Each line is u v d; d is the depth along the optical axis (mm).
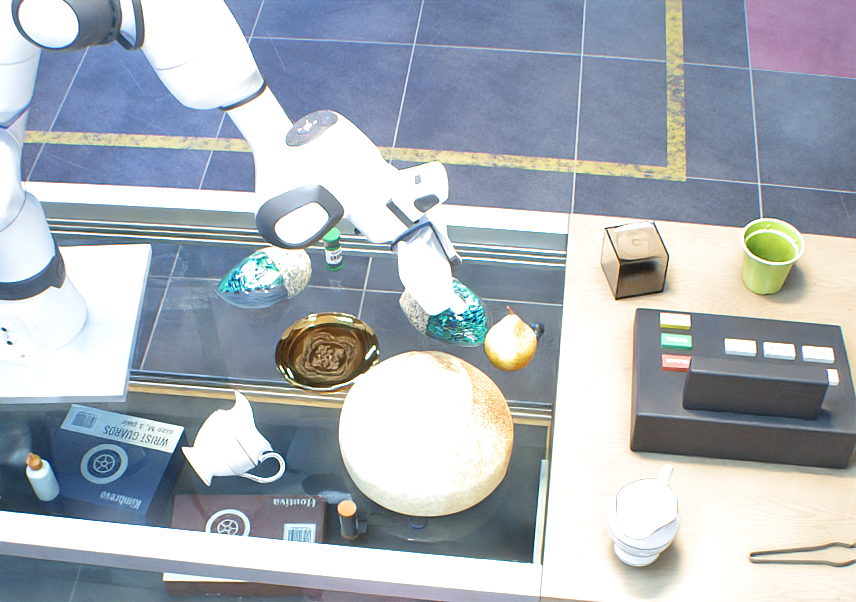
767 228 1886
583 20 3828
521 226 2000
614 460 1740
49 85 3739
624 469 1731
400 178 1606
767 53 3717
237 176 3468
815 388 1608
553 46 3754
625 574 1637
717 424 1672
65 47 1367
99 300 1917
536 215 2013
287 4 3922
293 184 1565
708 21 3812
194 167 3496
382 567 1656
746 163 3438
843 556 1639
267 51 3785
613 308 1897
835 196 3356
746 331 1801
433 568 1653
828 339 1788
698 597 1614
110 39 1387
